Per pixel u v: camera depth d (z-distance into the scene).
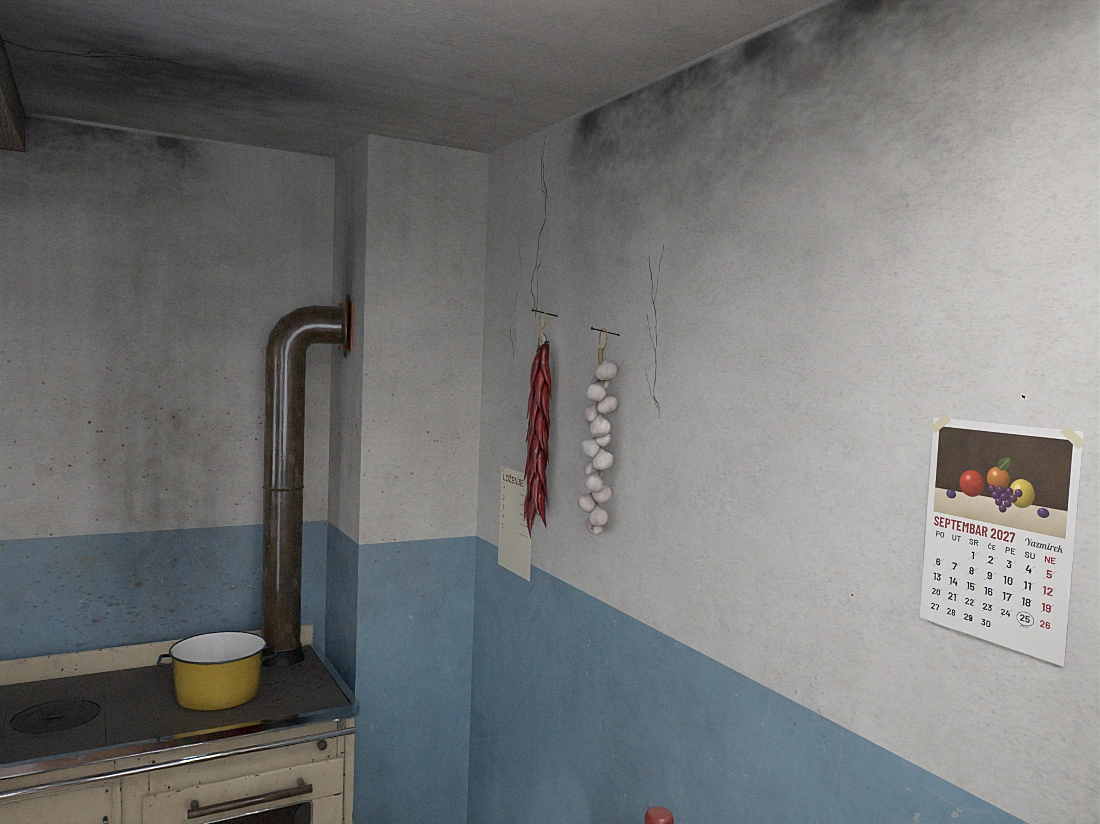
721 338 1.628
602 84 1.884
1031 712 1.090
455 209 2.547
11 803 1.908
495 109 2.112
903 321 1.263
